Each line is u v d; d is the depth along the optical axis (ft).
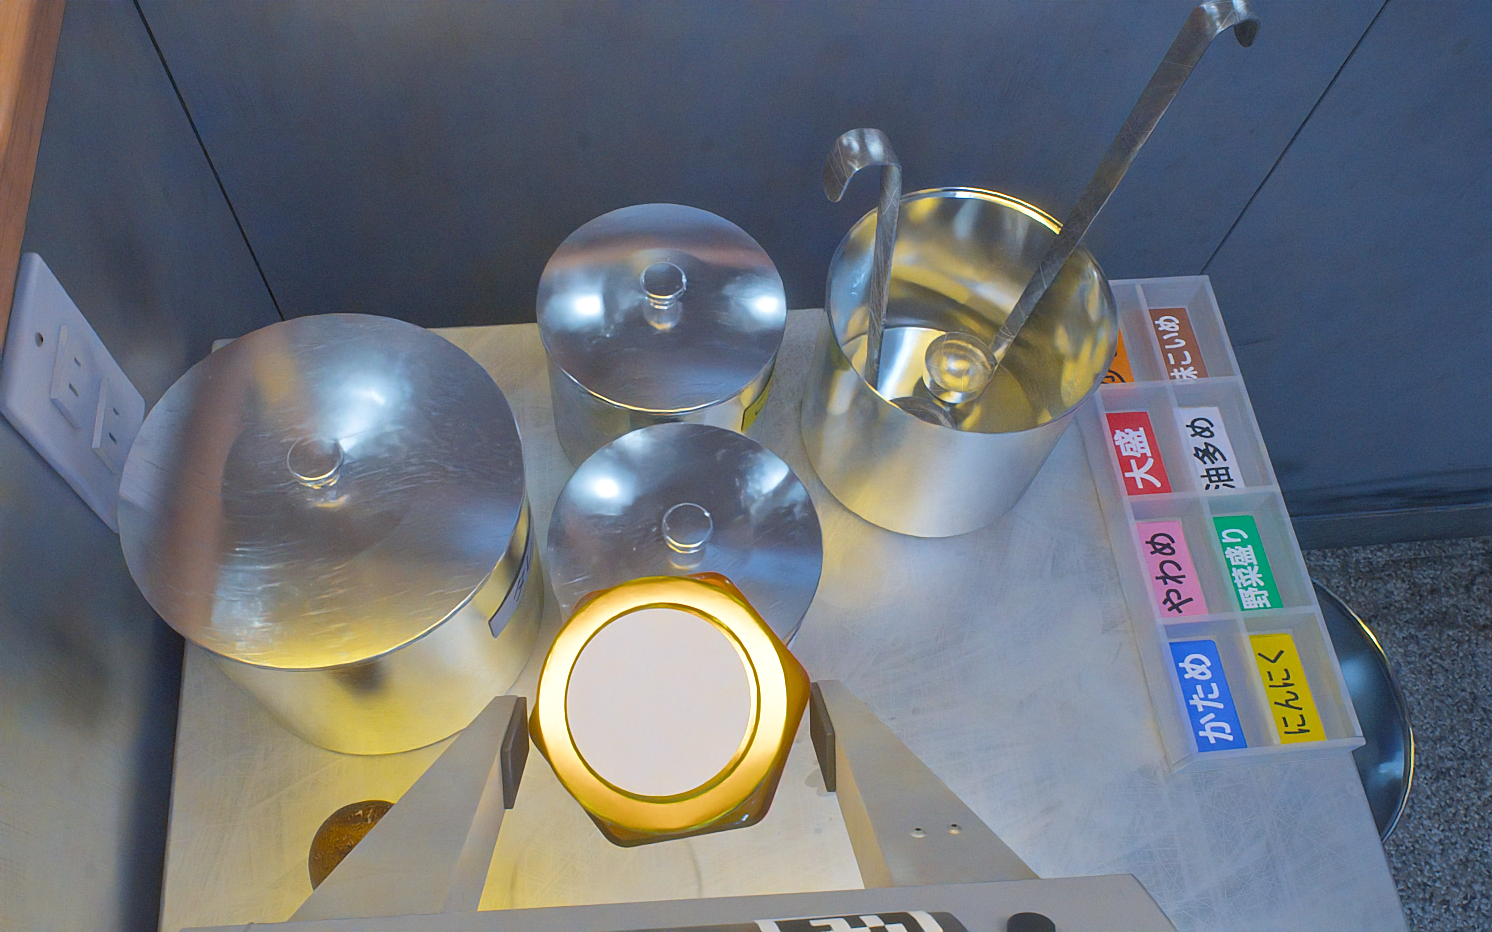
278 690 1.640
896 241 2.106
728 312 1.923
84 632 1.710
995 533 2.190
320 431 1.649
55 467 1.632
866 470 2.037
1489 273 3.346
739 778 0.872
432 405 1.685
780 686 0.887
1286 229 3.052
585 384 1.859
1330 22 2.426
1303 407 3.964
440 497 1.623
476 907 0.733
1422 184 2.945
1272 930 1.914
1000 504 2.108
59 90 1.746
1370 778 3.405
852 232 1.975
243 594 1.548
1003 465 1.937
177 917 1.814
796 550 1.756
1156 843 1.962
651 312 1.908
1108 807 1.983
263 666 1.517
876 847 0.694
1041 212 2.009
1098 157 2.721
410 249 2.746
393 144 2.444
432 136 2.436
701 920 0.533
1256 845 1.972
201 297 2.326
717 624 0.896
